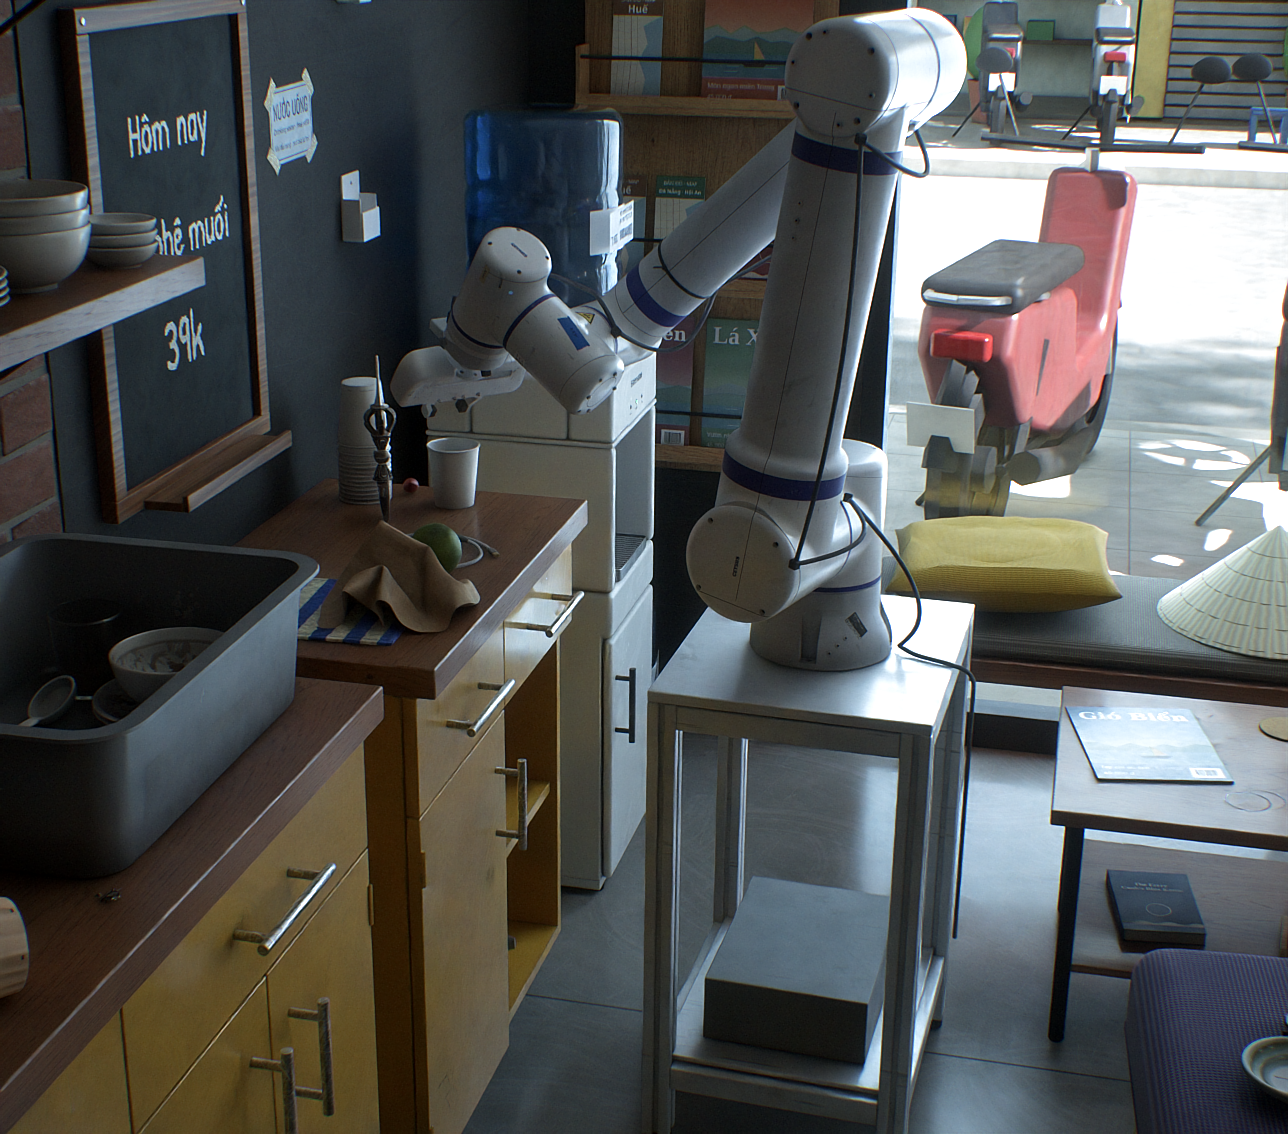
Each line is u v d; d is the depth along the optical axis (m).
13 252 1.744
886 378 3.885
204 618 2.075
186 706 1.762
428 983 2.437
